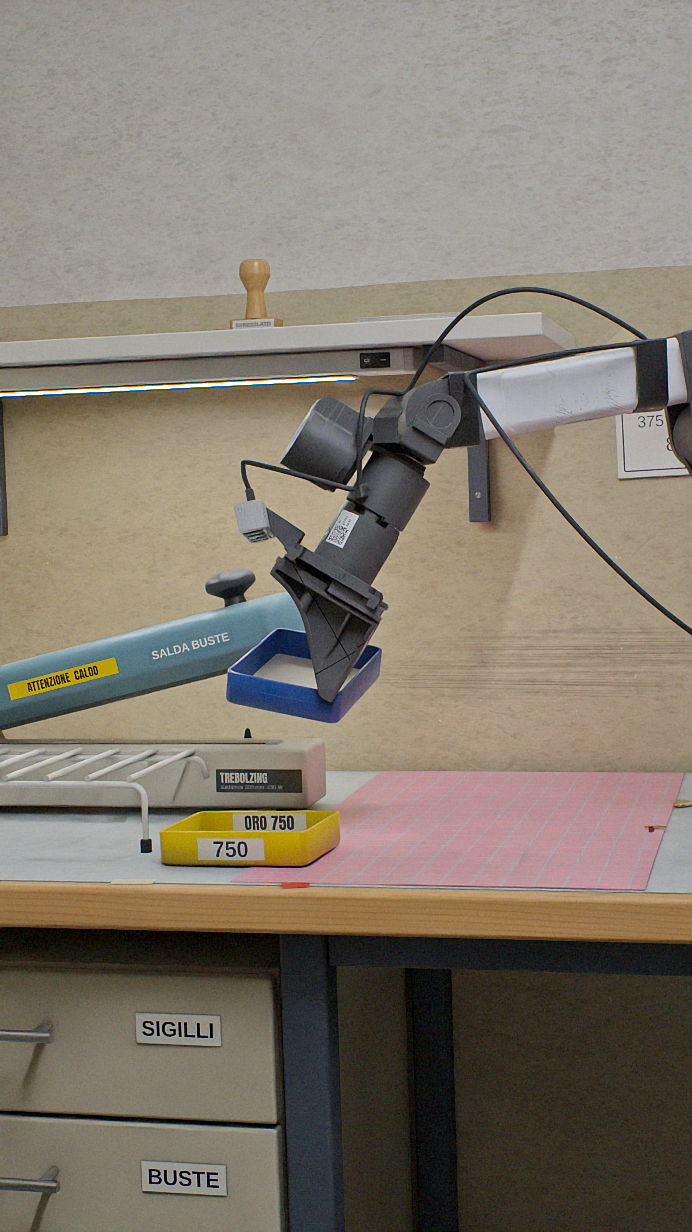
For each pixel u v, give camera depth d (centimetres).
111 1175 158.1
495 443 205.6
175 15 210.8
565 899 142.1
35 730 221.0
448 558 207.7
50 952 163.6
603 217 201.1
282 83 208.4
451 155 204.5
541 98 201.7
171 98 211.6
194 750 182.5
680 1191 206.6
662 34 198.2
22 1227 160.4
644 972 146.5
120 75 212.8
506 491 205.7
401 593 209.3
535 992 208.9
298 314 209.8
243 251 210.8
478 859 156.7
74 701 187.2
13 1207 160.5
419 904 144.8
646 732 203.9
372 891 146.1
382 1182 192.4
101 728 219.0
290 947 152.8
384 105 205.8
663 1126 206.6
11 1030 155.2
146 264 213.7
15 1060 159.4
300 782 180.8
